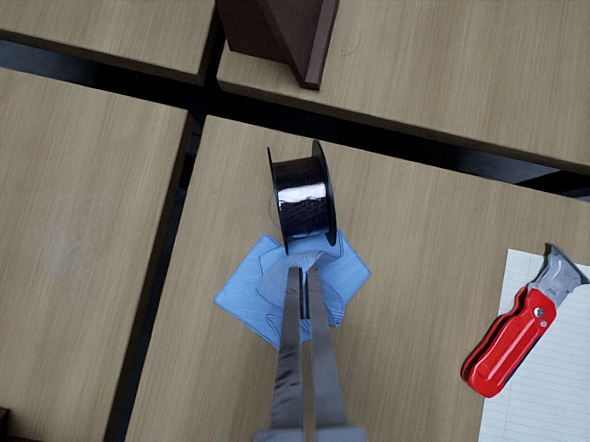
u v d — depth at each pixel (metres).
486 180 0.359
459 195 0.356
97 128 0.341
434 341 0.343
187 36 0.354
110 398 0.321
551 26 0.378
